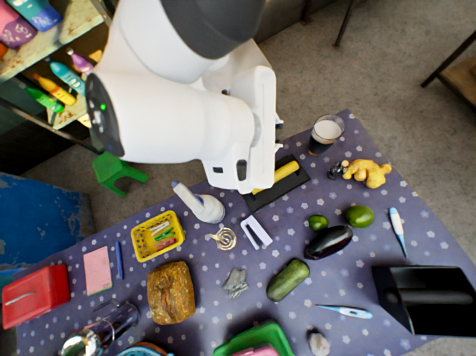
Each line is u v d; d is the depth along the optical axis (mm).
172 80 204
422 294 409
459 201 1144
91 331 465
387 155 1293
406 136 1298
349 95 1457
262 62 831
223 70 866
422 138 1274
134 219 724
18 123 1542
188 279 583
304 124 1475
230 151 247
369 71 1471
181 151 198
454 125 1253
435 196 1176
